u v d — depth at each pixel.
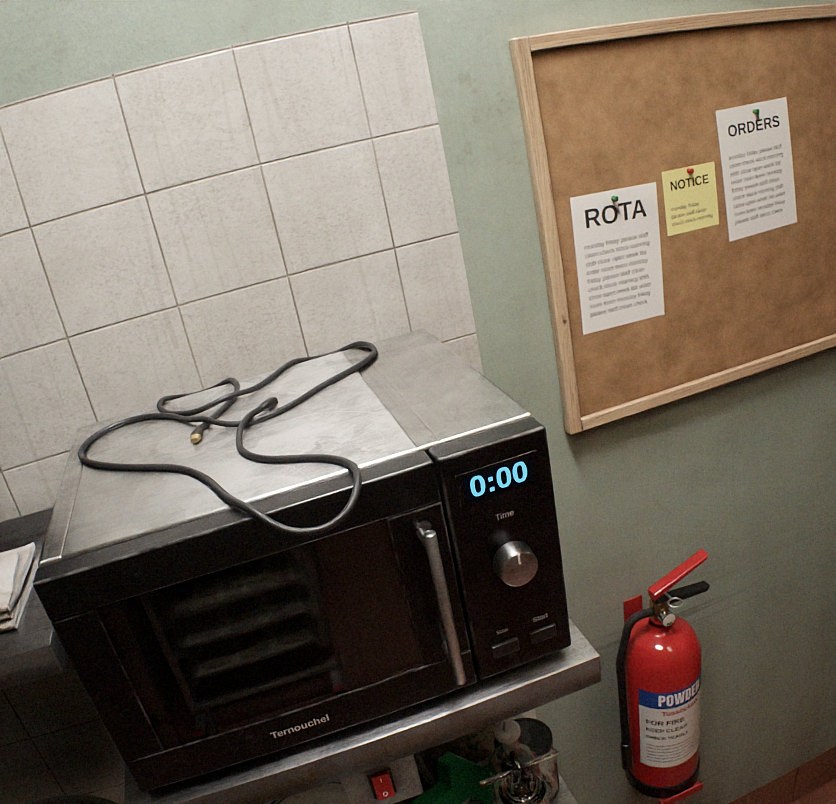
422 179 1.032
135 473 0.808
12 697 1.128
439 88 0.995
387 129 0.997
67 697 1.153
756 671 1.585
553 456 1.240
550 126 1.038
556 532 0.767
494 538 0.749
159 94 0.906
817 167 1.178
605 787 1.576
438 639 0.773
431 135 1.015
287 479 0.723
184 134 0.931
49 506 1.044
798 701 1.677
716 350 1.241
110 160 0.917
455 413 0.784
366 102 0.977
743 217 1.169
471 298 1.110
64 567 0.654
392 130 0.999
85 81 0.877
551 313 1.143
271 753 0.788
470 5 0.967
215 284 1.006
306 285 1.040
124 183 0.932
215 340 1.032
